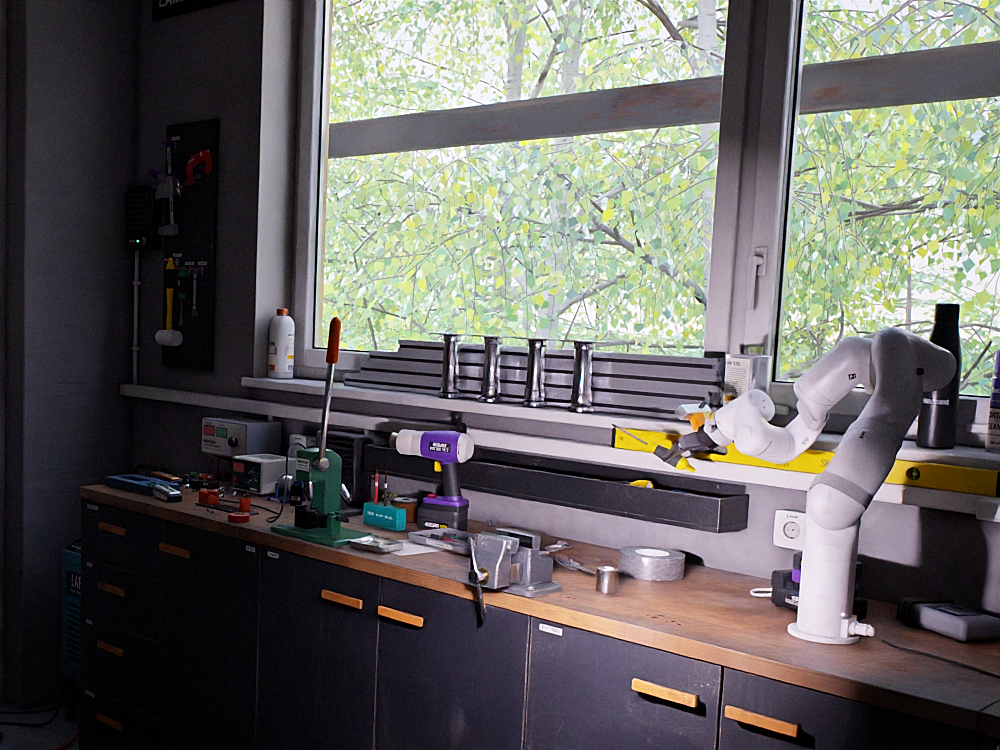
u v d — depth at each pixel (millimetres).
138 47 4597
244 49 4141
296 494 3626
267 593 3234
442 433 3278
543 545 3152
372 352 3842
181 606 3525
